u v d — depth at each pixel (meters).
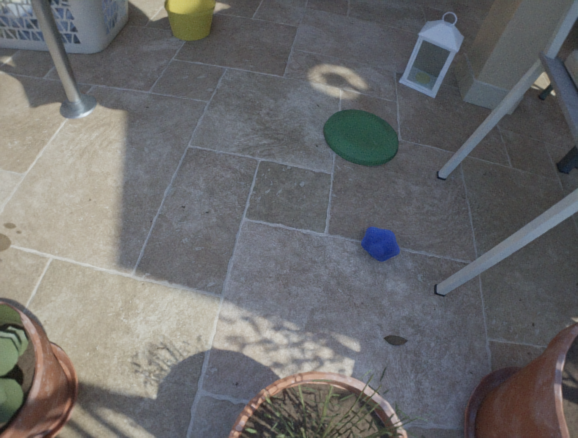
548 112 1.409
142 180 0.910
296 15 1.540
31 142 0.933
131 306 0.723
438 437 0.652
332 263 0.850
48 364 0.468
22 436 0.419
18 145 0.920
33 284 0.711
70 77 0.936
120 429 0.587
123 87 1.111
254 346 0.716
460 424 0.670
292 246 0.861
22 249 0.752
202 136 1.025
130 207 0.859
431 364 0.739
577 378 0.471
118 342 0.677
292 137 1.070
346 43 1.447
